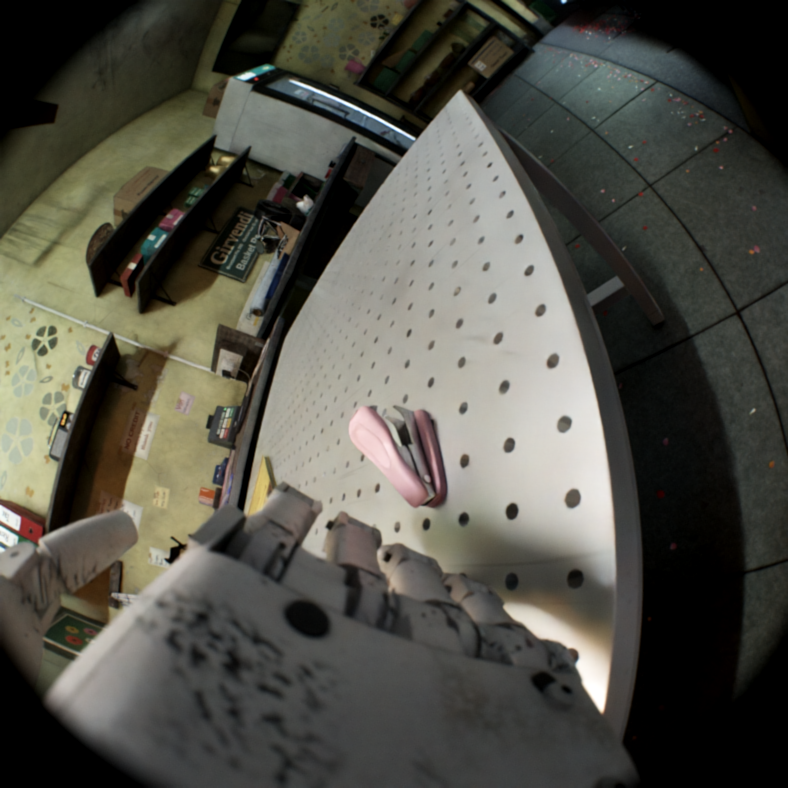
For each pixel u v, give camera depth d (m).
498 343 0.149
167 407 1.273
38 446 0.837
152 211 1.393
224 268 1.647
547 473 0.101
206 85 2.026
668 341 0.629
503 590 0.097
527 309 0.133
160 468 1.169
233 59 1.751
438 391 0.174
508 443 0.124
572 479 0.092
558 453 0.100
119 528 0.057
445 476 0.147
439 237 0.233
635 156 0.762
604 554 0.073
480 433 0.136
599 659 0.057
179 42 1.229
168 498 1.144
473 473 0.132
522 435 0.116
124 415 1.142
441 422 0.163
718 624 0.299
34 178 0.844
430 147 0.345
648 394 0.656
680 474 0.525
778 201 0.298
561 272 0.124
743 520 0.351
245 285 1.703
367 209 0.533
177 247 1.446
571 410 0.100
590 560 0.076
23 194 0.818
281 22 1.491
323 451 0.306
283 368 0.743
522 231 0.149
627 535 0.079
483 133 0.224
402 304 0.252
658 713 0.284
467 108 0.282
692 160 0.546
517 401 0.124
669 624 0.399
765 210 0.345
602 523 0.077
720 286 0.499
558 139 1.168
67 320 1.059
